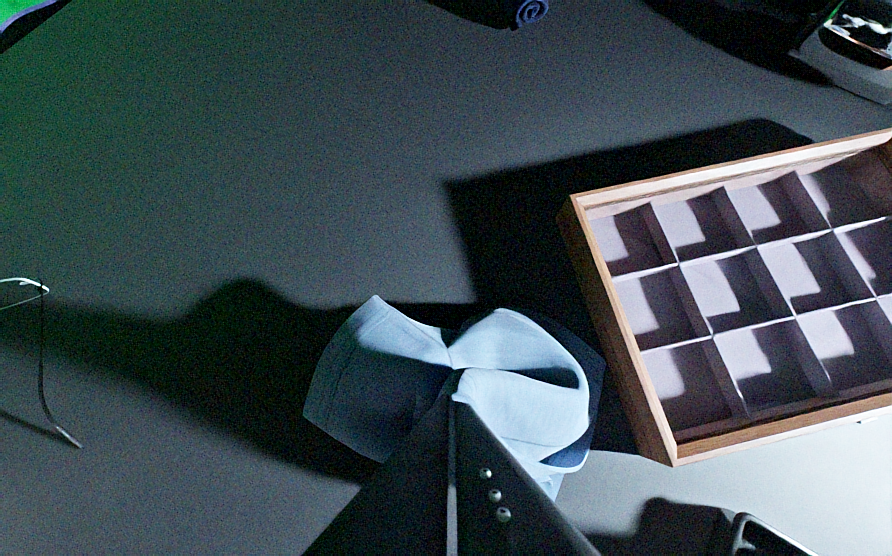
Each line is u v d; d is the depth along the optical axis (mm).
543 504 81
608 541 230
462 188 318
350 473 247
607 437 250
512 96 351
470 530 74
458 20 387
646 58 363
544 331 253
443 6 395
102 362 275
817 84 347
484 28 382
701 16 381
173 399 265
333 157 332
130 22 398
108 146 343
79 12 405
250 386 267
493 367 233
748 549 219
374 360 218
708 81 352
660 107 343
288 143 339
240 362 273
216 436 256
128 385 269
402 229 307
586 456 231
